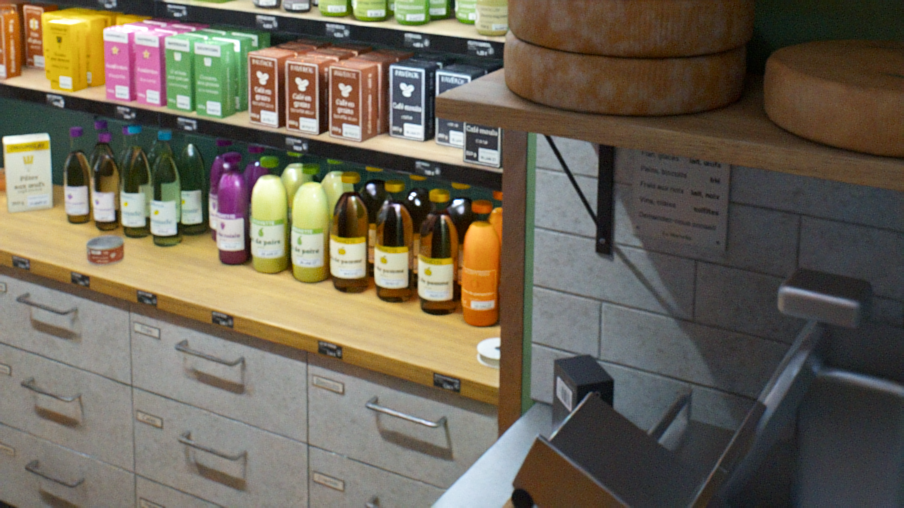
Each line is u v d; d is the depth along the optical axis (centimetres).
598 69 145.7
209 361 261.2
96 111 284.0
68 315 281.8
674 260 181.4
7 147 309.6
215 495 266.0
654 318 184.4
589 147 185.8
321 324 248.3
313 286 267.7
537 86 150.9
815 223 169.9
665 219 180.7
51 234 297.6
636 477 141.8
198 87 269.4
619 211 184.8
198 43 267.6
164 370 268.5
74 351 282.6
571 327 191.8
